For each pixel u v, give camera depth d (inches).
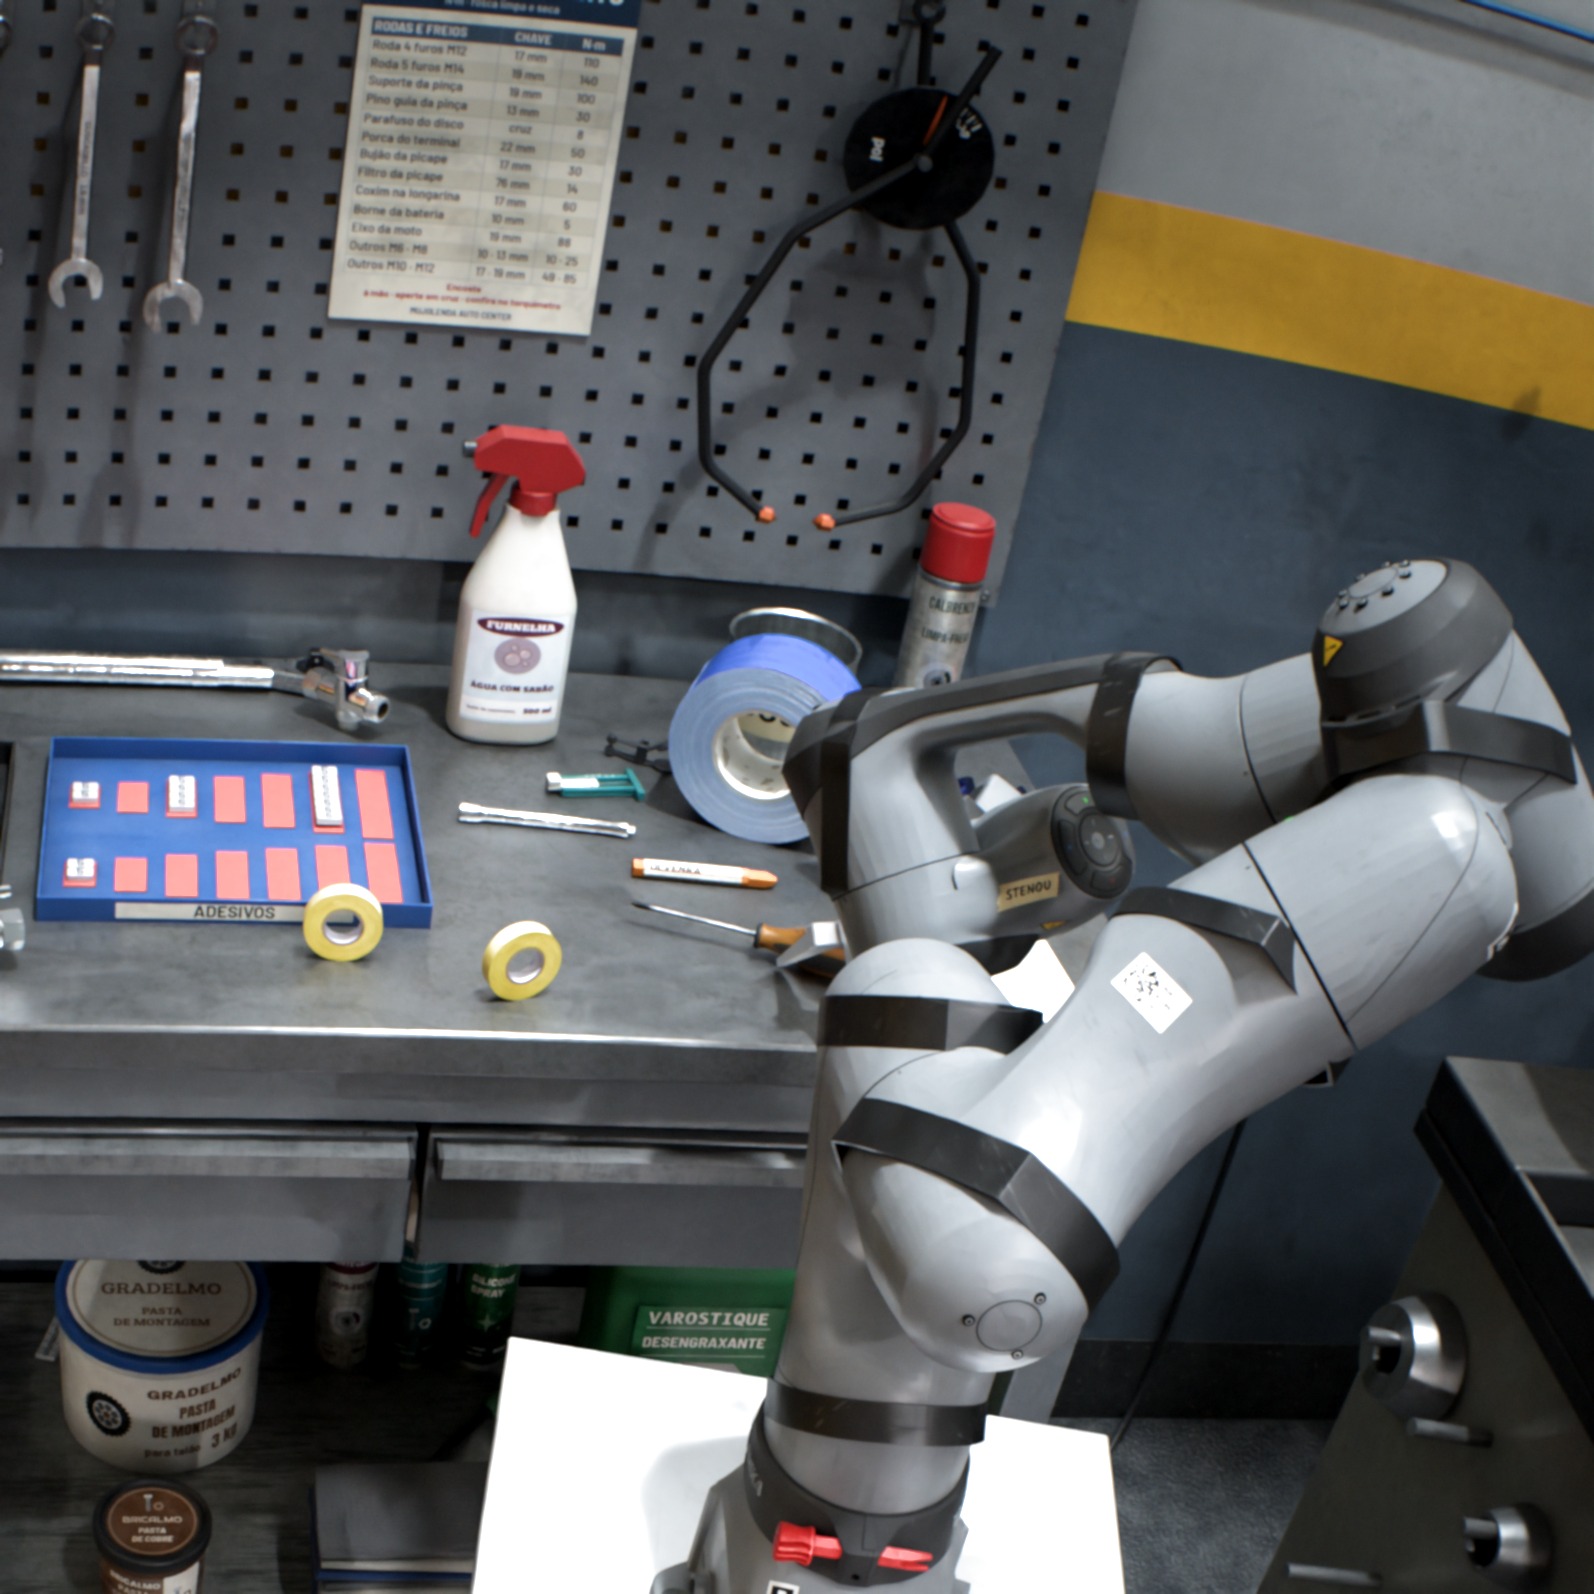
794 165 66.51
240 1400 86.93
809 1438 48.09
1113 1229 41.89
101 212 64.62
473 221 66.58
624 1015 64.32
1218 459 75.96
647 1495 55.99
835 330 71.33
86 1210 65.57
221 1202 66.09
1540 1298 63.55
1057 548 77.92
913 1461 47.69
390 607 76.52
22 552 72.95
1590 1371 61.14
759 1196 68.70
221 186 64.66
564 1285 98.86
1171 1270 103.01
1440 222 69.90
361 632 77.02
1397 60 65.55
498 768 73.16
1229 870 41.24
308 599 75.86
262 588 75.31
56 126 62.38
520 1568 53.82
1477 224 69.99
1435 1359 69.48
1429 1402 70.05
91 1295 85.02
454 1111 65.11
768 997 65.98
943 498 75.48
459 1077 64.33
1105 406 74.18
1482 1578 68.70
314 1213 66.85
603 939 66.88
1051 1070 41.42
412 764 72.63
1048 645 80.65
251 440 70.88
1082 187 67.82
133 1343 83.59
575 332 69.69
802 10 62.81
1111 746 49.31
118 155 63.39
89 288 66.33
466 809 70.18
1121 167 67.97
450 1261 68.80
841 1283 47.03
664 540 75.45
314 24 61.36
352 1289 89.58
